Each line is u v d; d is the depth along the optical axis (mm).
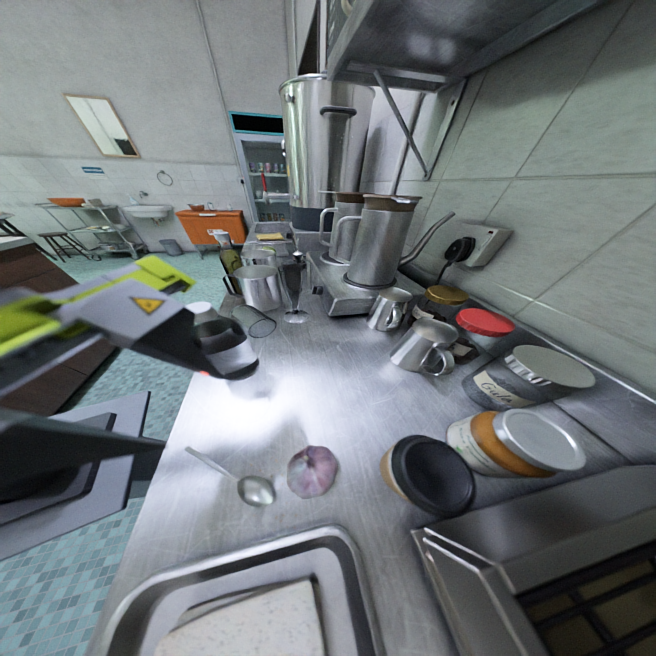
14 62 1755
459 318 325
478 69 347
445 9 262
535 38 273
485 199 379
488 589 99
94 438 84
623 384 240
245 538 184
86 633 515
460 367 367
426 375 350
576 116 255
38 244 2888
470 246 378
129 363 1277
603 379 255
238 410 287
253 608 139
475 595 108
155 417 990
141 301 108
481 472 219
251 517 195
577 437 267
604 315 259
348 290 485
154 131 2222
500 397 266
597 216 251
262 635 131
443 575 136
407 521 196
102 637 132
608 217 243
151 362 1289
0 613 535
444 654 140
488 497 213
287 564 171
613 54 222
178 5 1683
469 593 112
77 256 3013
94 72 1864
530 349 256
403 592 161
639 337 235
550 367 231
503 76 321
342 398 308
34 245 2621
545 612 140
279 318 487
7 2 1555
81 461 80
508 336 359
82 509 251
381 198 346
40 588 569
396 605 156
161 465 229
